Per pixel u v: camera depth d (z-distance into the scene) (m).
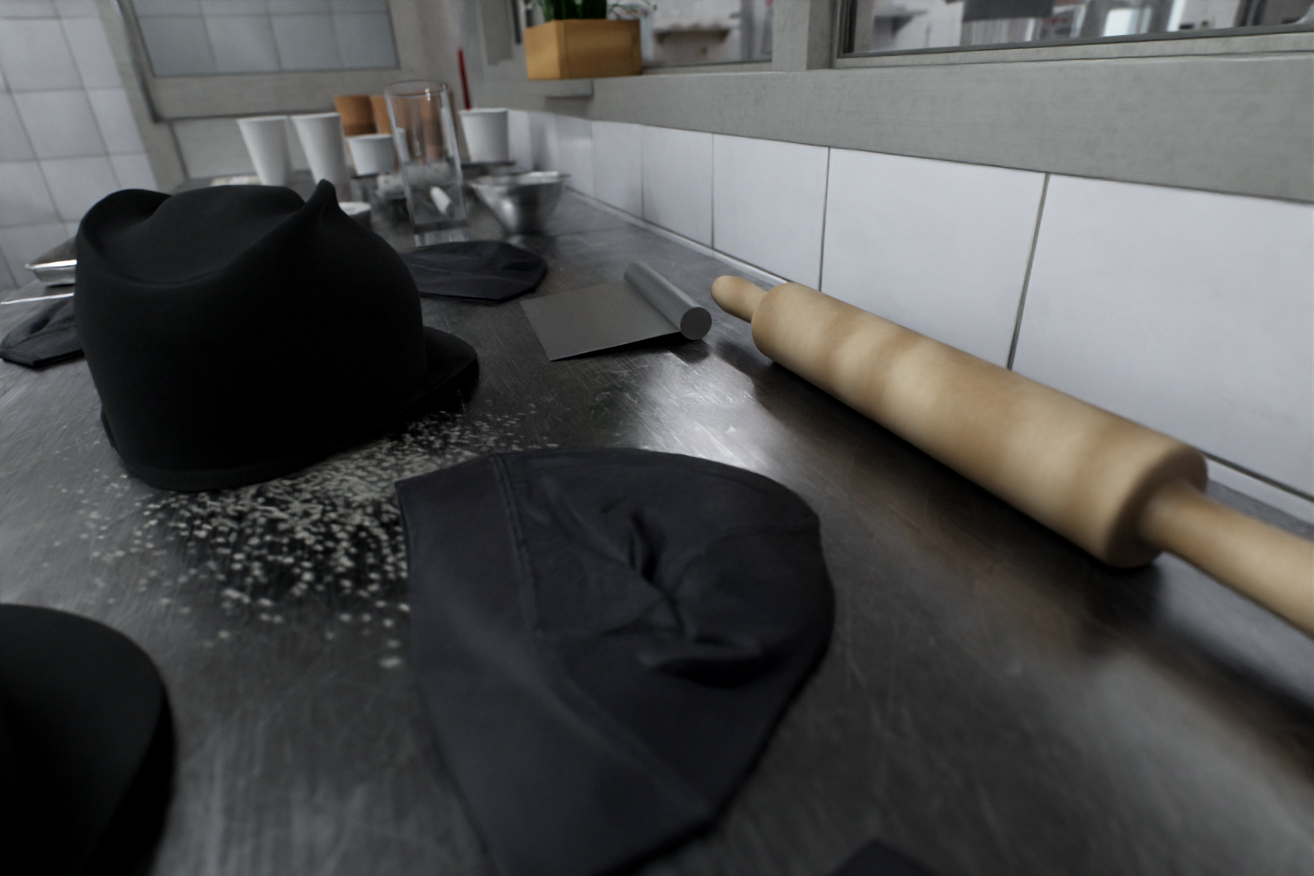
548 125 1.260
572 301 0.590
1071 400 0.278
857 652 0.232
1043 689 0.215
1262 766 0.189
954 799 0.184
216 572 0.285
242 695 0.226
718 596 0.232
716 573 0.237
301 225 0.343
